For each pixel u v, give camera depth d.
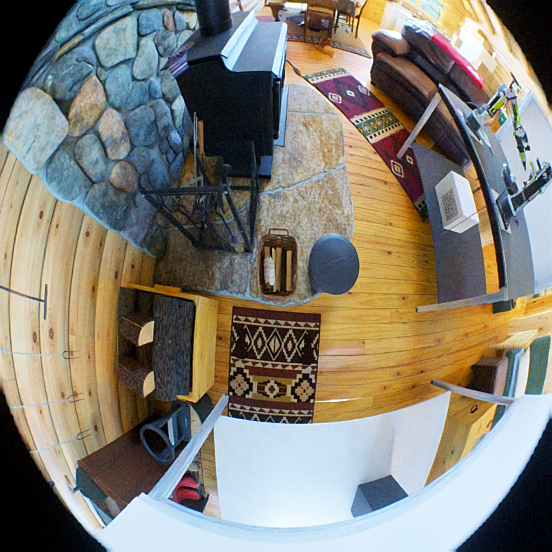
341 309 1.170
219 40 0.502
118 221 0.690
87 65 0.200
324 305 1.174
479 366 0.926
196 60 0.501
